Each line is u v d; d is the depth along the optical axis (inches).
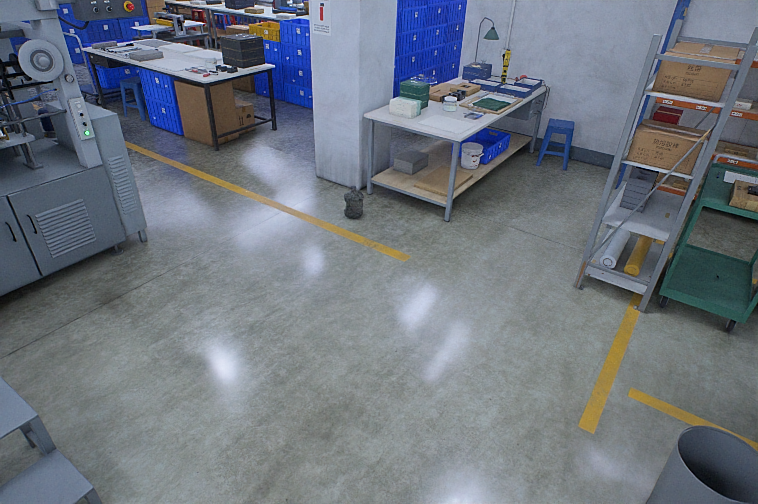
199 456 89.76
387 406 100.81
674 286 128.81
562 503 84.62
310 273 139.35
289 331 118.76
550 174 205.15
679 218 114.31
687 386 108.28
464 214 172.56
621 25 186.80
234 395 101.82
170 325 119.08
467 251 152.11
